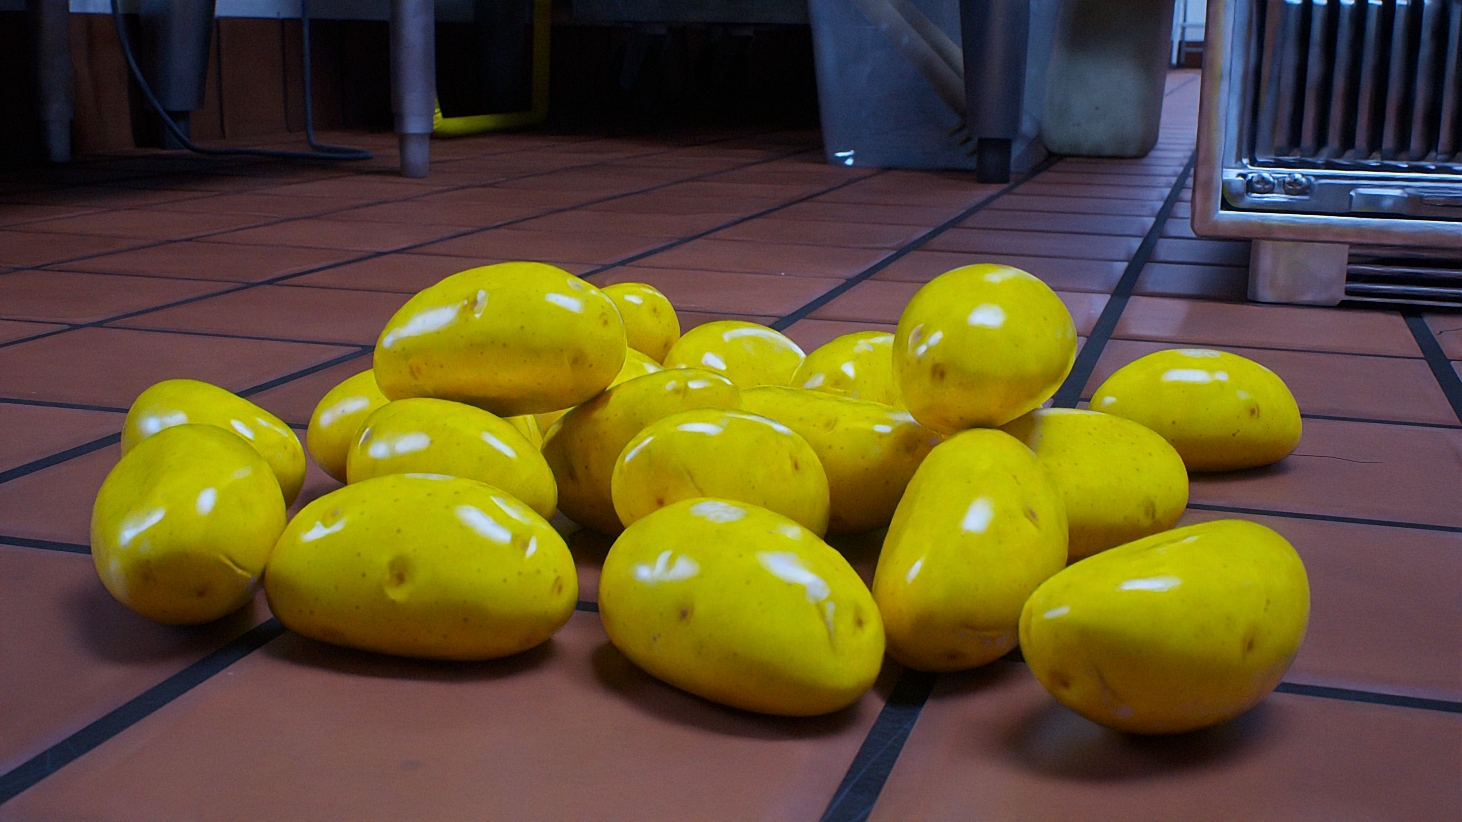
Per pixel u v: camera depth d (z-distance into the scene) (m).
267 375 0.707
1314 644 0.412
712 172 1.786
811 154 2.072
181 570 0.380
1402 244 0.904
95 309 0.861
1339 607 0.439
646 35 2.836
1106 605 0.327
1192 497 0.543
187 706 0.361
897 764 0.339
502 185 1.589
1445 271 0.920
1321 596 0.447
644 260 1.084
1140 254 1.169
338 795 0.321
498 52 2.758
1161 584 0.329
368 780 0.327
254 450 0.415
